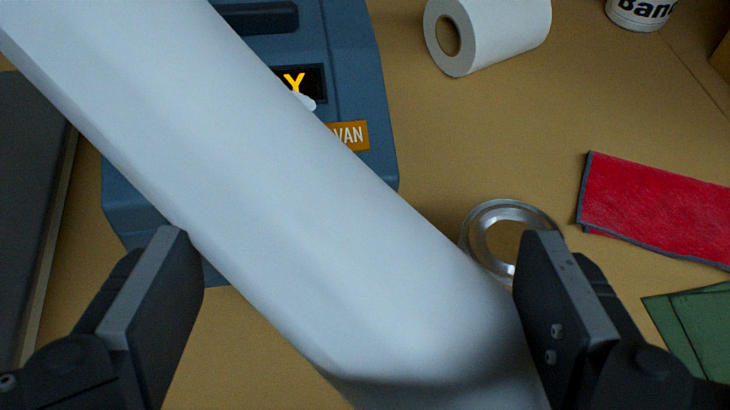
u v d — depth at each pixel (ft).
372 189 0.405
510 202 1.329
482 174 1.723
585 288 0.337
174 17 0.401
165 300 0.347
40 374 0.268
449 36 1.980
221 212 0.370
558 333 0.326
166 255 0.363
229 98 0.381
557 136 1.840
